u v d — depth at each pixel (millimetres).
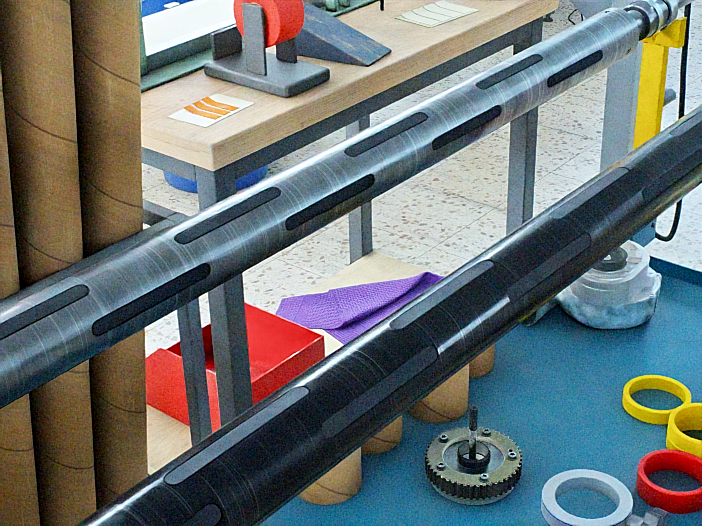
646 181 1240
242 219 1182
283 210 1215
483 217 3396
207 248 1145
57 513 1770
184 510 805
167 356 2157
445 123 1402
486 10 2109
